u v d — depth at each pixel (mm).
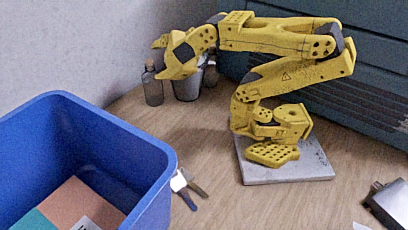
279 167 392
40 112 309
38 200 351
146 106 511
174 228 341
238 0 434
